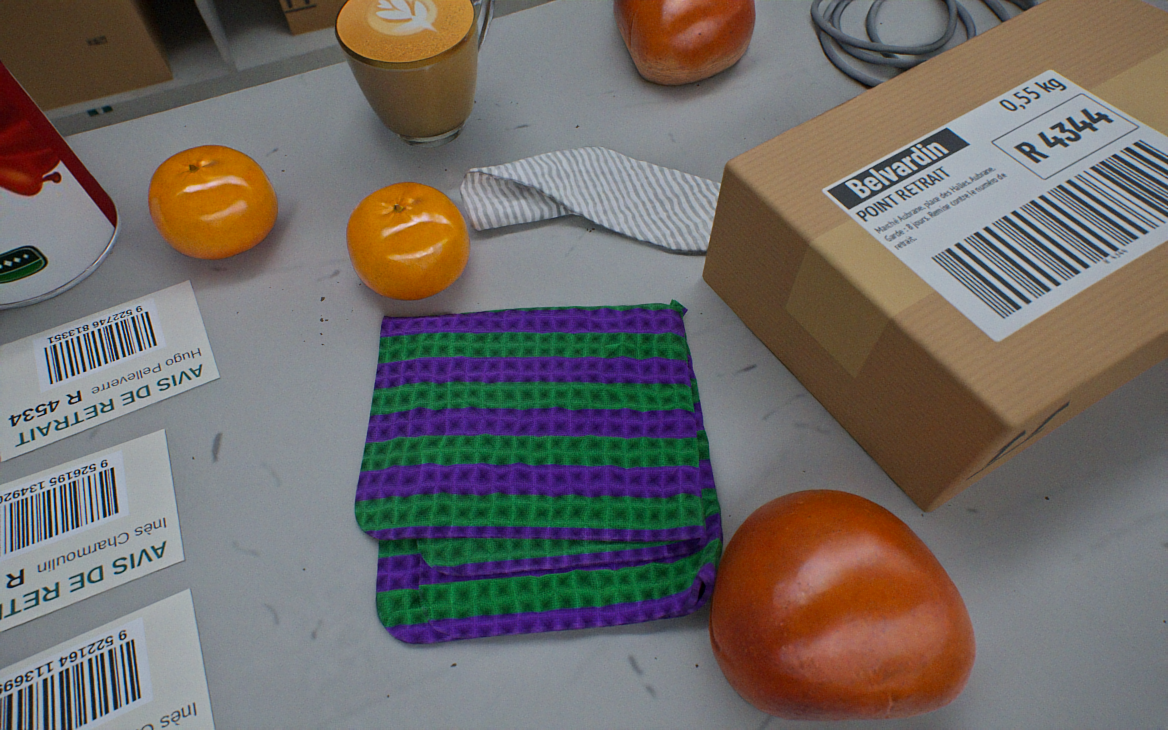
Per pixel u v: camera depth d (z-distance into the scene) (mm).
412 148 508
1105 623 339
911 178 358
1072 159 361
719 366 412
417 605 346
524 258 456
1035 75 392
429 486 366
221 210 426
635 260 453
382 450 384
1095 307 317
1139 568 351
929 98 386
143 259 463
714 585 350
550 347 407
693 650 336
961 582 349
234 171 433
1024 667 330
